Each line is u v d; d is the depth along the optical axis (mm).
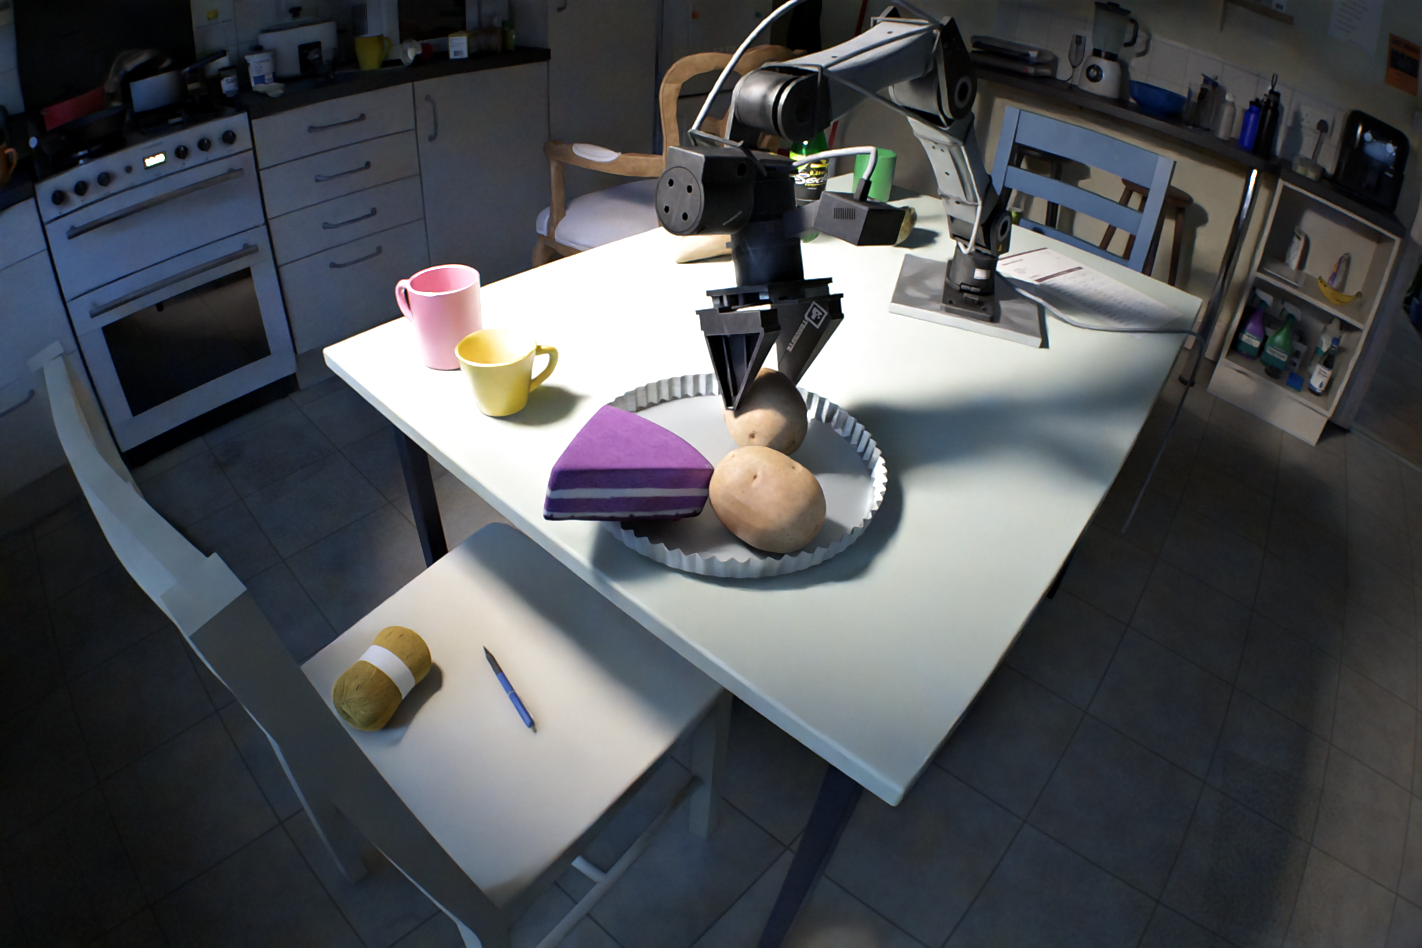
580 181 2560
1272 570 1646
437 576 961
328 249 1965
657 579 574
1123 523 1797
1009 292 1036
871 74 615
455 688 819
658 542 605
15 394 1384
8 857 854
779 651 521
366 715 725
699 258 1078
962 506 658
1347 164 1706
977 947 957
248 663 292
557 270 1047
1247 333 2283
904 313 971
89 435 436
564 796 719
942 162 823
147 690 1238
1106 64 2258
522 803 709
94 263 1433
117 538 340
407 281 806
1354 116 1624
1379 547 1714
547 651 873
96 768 1069
